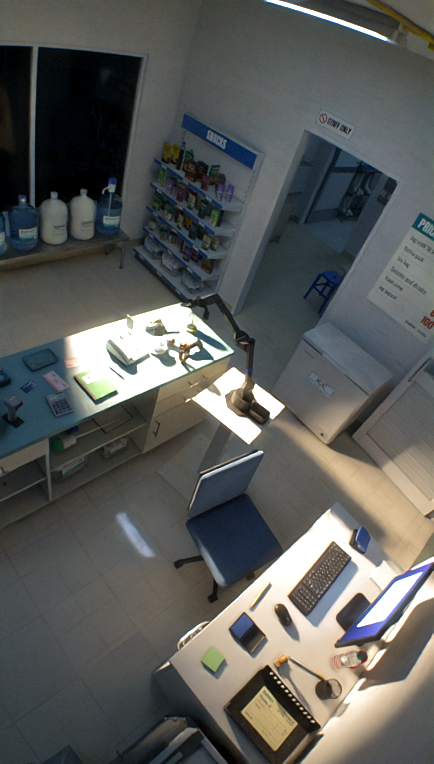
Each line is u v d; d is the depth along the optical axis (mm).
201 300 2263
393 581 1929
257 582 1911
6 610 2113
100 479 2823
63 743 1758
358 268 3272
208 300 2239
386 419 3429
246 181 3699
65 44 2908
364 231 6175
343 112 2861
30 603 2176
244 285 4283
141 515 2728
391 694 1370
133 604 2334
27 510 2440
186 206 4047
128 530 2634
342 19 1282
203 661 1605
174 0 3141
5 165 3358
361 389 3102
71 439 2380
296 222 7008
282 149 3359
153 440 2913
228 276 4403
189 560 2521
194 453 3171
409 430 3277
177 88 3851
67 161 3731
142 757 1431
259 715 1512
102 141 3820
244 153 3536
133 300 4288
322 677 1671
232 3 3099
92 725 1855
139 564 2505
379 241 3058
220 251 4144
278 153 3403
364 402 3147
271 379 4032
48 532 2479
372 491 3410
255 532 2364
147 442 2865
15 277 4030
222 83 3520
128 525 2657
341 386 3224
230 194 3684
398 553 3055
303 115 3099
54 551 2412
